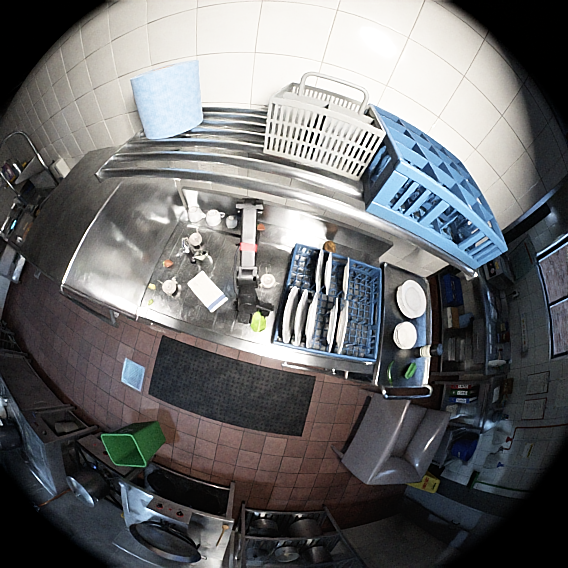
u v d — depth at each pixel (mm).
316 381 1608
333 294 972
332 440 1403
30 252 316
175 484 896
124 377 1344
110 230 503
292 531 725
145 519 390
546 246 545
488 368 938
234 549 466
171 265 910
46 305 1310
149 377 1397
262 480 1176
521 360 748
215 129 383
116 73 224
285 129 291
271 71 337
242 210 569
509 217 418
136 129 533
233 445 1295
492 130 197
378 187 282
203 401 1407
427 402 1606
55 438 406
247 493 1090
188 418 1328
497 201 409
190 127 372
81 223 397
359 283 1005
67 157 573
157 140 353
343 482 1208
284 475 1220
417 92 262
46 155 463
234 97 438
